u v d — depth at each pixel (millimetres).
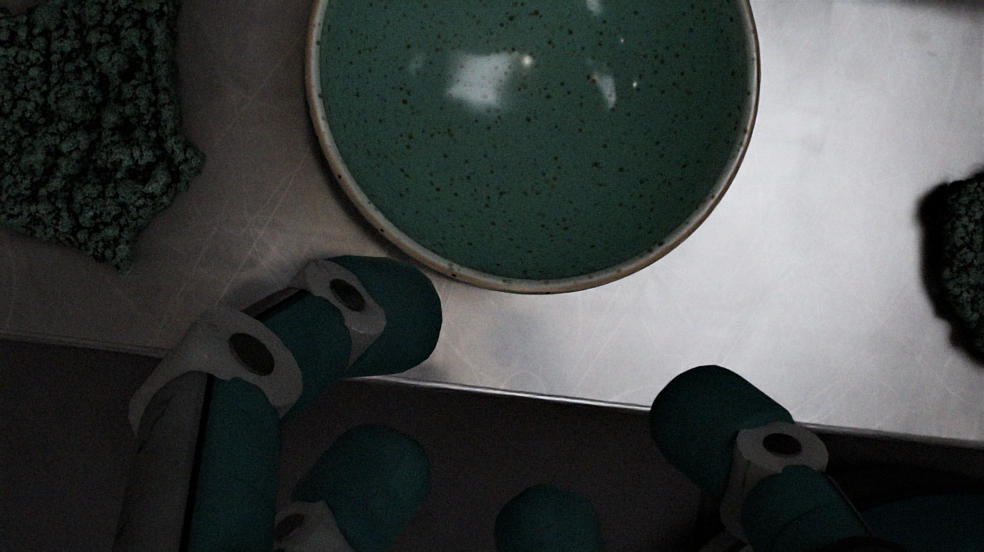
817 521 196
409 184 396
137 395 174
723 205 439
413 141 405
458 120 413
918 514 1123
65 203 401
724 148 370
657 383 439
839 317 444
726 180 361
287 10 424
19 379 1260
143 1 396
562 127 416
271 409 166
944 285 437
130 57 403
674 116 398
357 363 208
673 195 384
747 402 222
